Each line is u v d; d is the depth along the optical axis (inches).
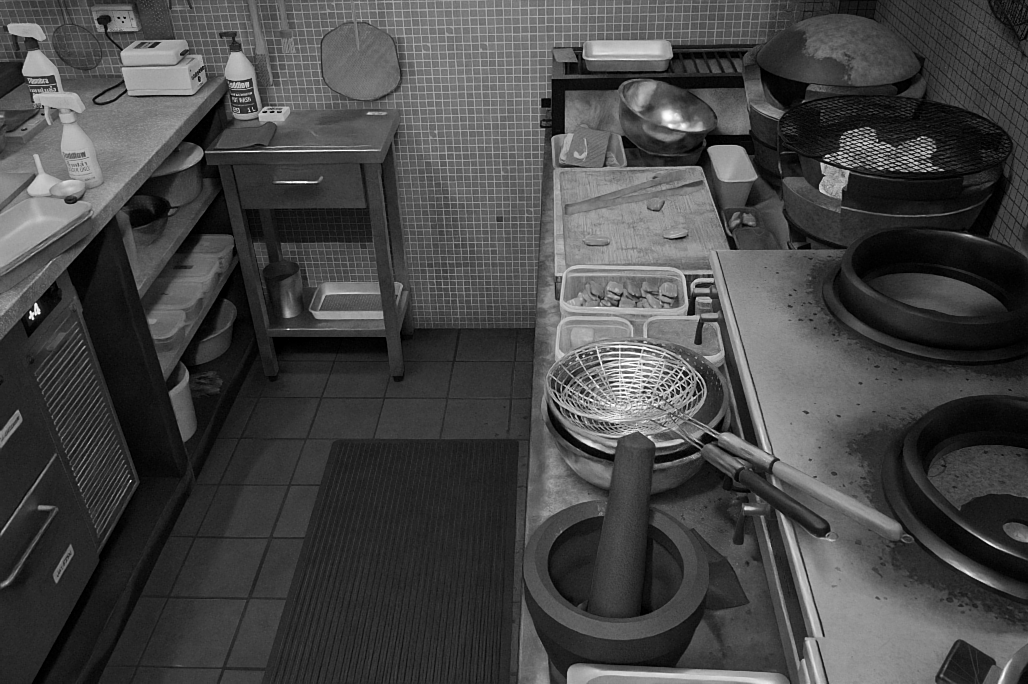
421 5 103.43
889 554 41.56
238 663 82.67
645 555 41.72
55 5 105.32
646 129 88.25
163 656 83.55
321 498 99.84
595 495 55.14
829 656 35.67
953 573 40.53
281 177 101.75
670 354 58.60
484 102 109.29
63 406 78.45
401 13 104.02
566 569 43.39
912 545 41.95
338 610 87.01
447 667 81.39
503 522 95.90
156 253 97.64
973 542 40.17
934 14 82.41
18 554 71.01
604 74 97.04
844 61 78.72
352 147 99.67
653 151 90.28
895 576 40.50
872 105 74.30
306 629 85.29
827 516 43.63
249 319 124.82
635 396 60.18
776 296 60.12
